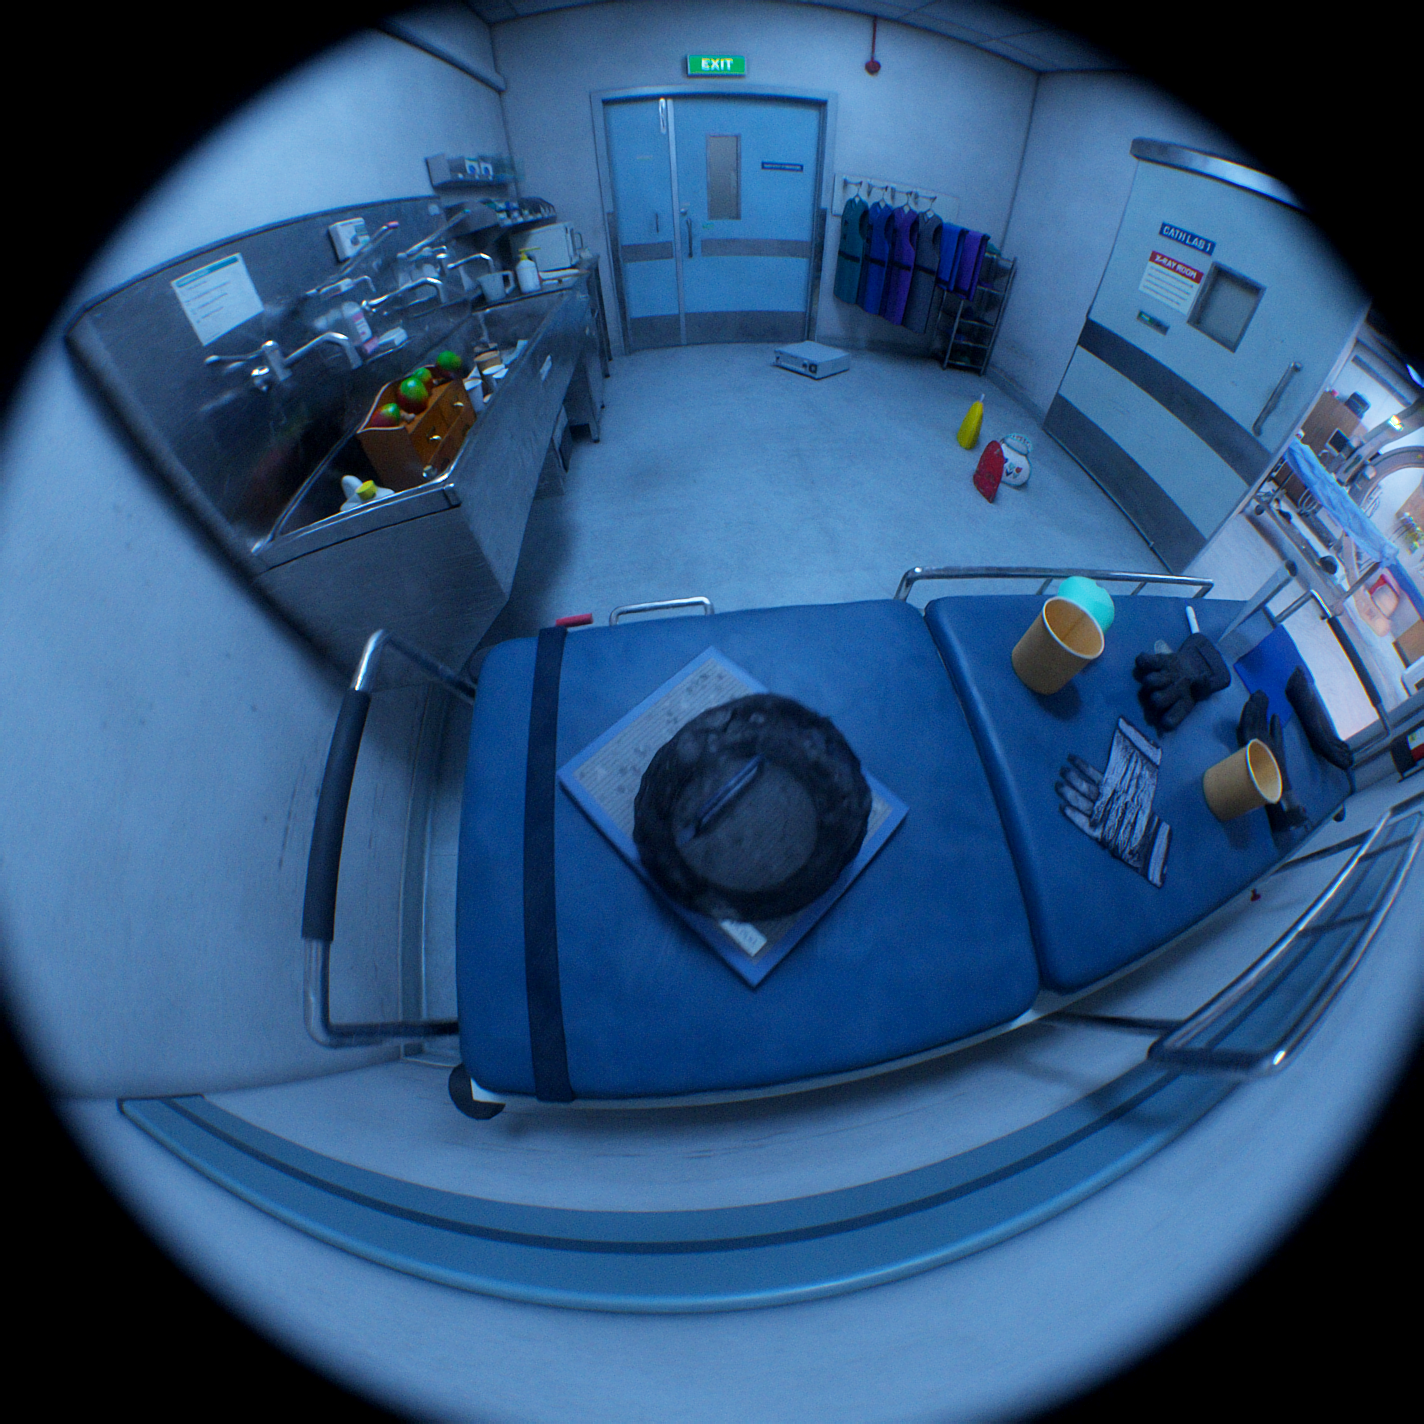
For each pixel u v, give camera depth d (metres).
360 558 0.648
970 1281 0.132
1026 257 1.949
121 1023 0.198
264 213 0.305
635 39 0.783
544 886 0.432
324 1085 0.509
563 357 1.275
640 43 0.816
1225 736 0.490
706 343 3.114
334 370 0.669
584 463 2.138
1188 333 1.102
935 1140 0.364
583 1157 0.430
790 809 0.450
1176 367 1.284
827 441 2.212
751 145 1.624
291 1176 0.193
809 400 2.489
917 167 1.635
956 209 1.884
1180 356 1.225
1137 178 0.740
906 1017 0.364
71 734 0.230
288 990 0.563
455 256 1.107
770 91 1.196
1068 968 0.370
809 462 2.096
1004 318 2.500
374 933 0.884
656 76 1.063
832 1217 0.244
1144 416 1.645
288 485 0.627
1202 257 0.748
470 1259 0.171
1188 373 1.229
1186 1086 0.212
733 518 1.865
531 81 0.938
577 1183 0.357
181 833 0.420
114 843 0.285
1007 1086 0.440
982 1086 0.470
